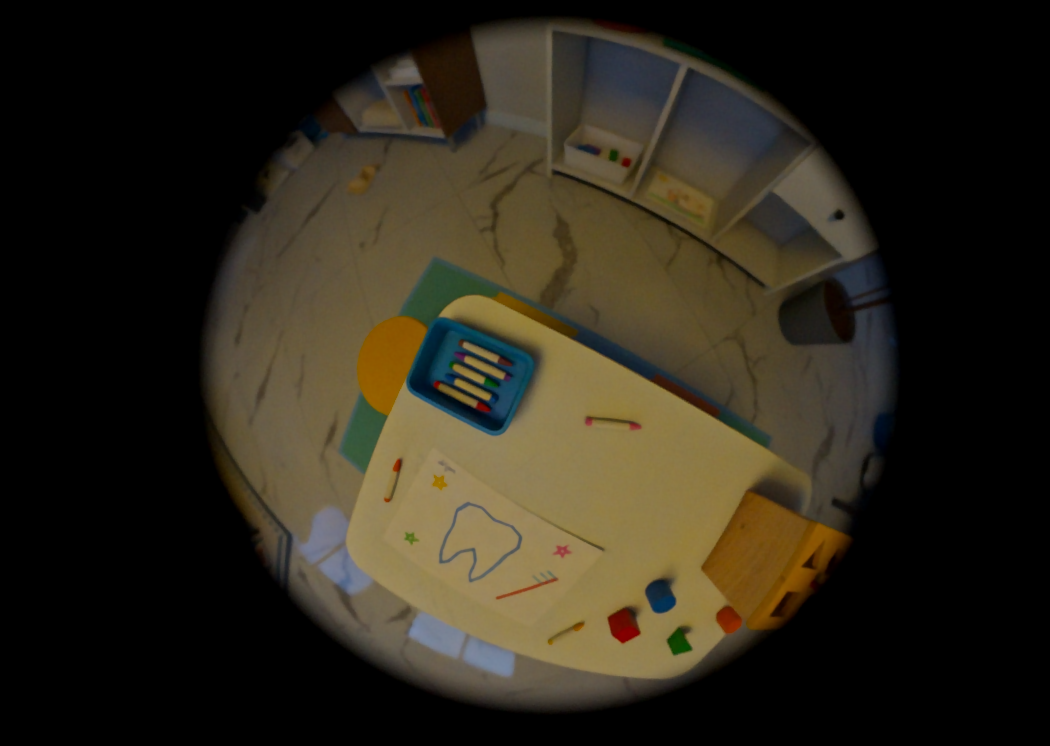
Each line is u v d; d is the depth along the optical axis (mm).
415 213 886
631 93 561
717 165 666
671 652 253
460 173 908
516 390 303
